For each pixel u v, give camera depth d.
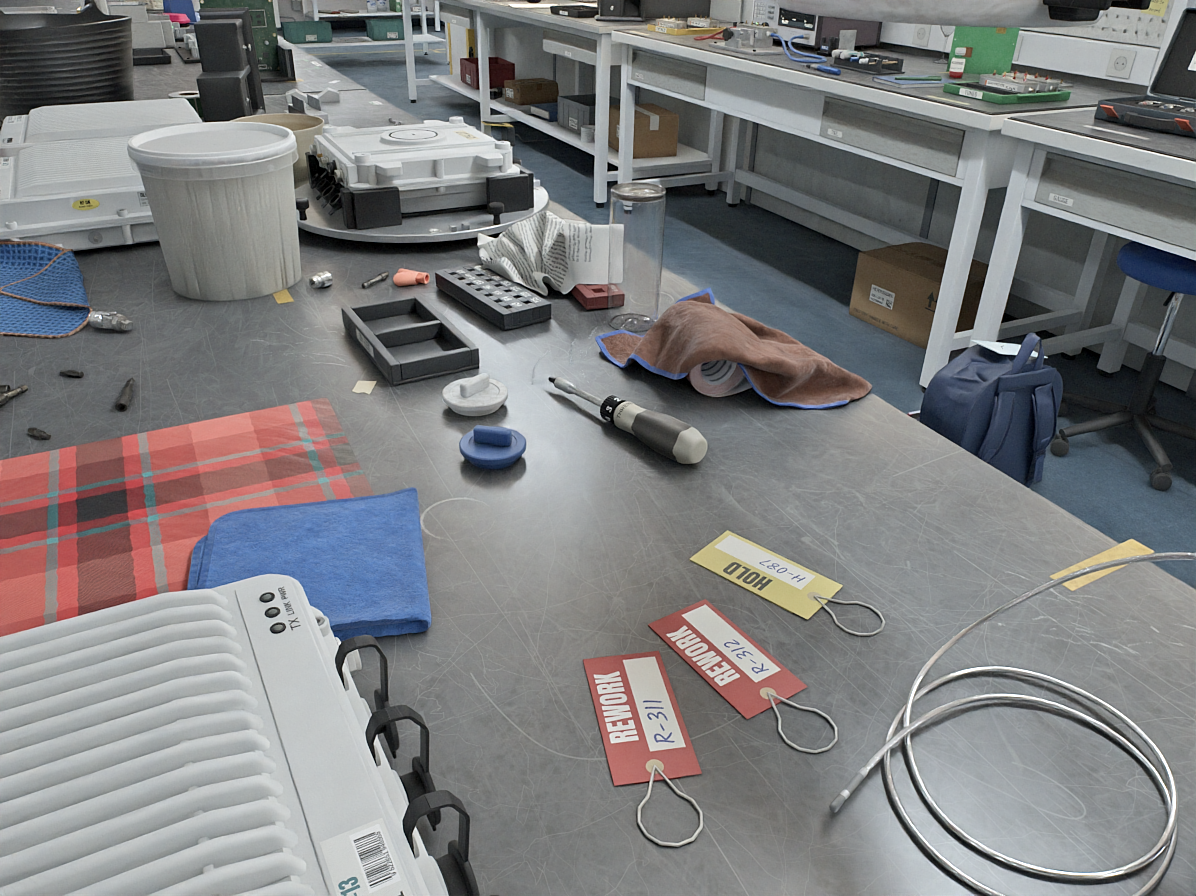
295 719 0.424
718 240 4.172
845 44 3.456
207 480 0.757
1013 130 2.311
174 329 1.033
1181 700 0.561
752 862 0.459
